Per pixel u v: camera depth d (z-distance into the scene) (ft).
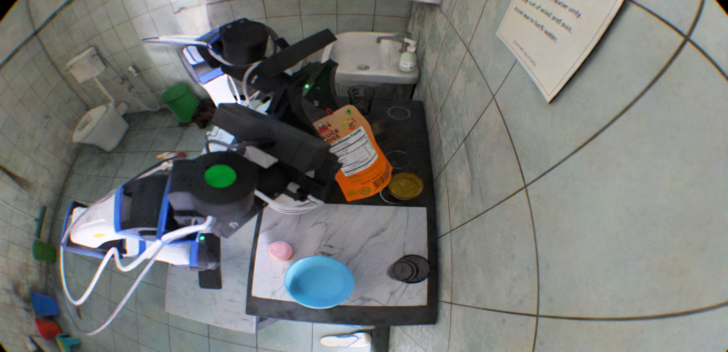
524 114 1.000
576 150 0.687
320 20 3.945
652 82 0.315
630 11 0.251
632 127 0.432
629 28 0.300
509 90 1.105
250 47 0.820
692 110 0.208
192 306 1.823
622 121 0.467
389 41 3.637
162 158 5.150
